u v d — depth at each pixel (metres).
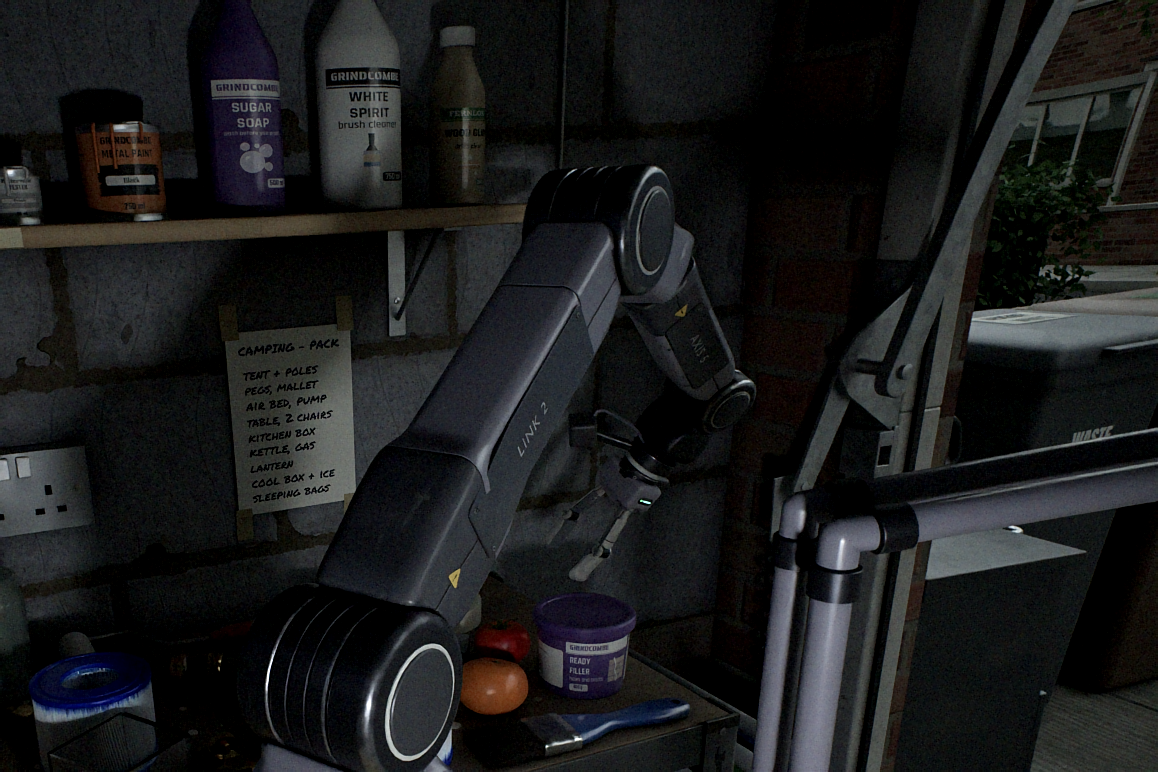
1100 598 2.761
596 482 1.391
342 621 0.529
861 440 1.266
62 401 1.074
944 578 1.503
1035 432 2.282
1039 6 1.077
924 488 0.508
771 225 1.338
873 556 1.317
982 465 0.509
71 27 0.974
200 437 1.146
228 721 0.993
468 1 1.118
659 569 1.486
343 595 0.556
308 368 1.169
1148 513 2.619
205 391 1.132
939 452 1.401
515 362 0.601
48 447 1.057
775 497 1.246
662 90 1.247
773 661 0.543
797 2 1.249
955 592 1.523
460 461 0.560
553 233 0.660
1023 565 1.568
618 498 0.963
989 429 2.348
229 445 1.162
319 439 1.202
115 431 1.106
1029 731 1.724
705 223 1.331
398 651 0.509
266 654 0.539
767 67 1.296
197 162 1.056
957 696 1.615
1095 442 0.509
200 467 1.156
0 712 1.031
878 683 1.380
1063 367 2.201
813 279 1.292
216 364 1.127
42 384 1.061
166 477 1.144
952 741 1.647
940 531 0.469
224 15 0.932
